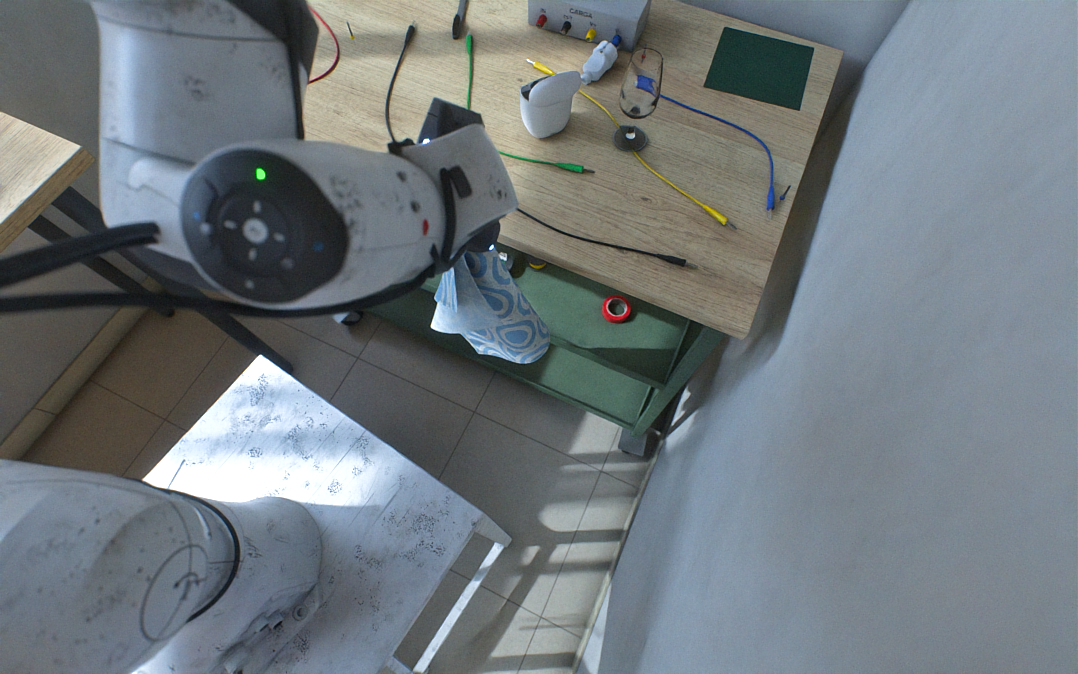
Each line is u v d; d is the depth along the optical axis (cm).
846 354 47.6
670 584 72.9
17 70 111.5
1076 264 25.5
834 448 42.1
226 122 26.4
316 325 160.8
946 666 23.0
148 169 25.4
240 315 26.0
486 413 150.1
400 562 59.8
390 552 60.2
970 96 45.0
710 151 78.7
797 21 89.3
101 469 143.6
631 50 85.8
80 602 24.2
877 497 33.5
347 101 82.4
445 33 88.6
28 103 115.5
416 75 84.7
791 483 47.4
